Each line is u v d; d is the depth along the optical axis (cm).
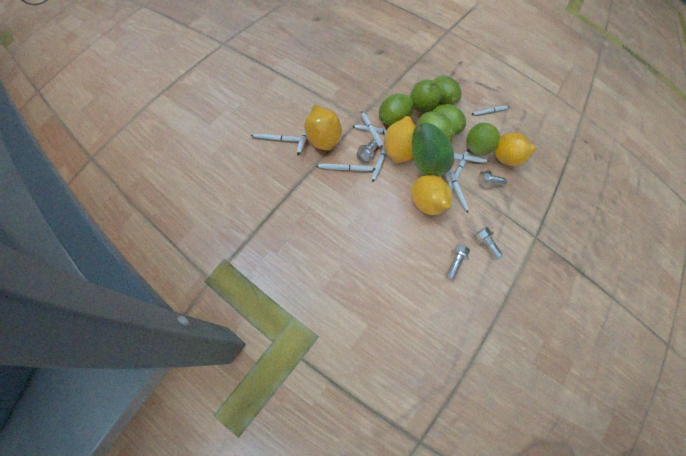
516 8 84.3
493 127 55.2
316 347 46.9
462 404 44.5
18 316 9.3
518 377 46.1
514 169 60.6
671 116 73.7
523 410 44.1
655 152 66.7
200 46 69.8
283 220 54.1
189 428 41.0
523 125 65.2
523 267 53.1
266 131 60.7
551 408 44.1
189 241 51.8
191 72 66.3
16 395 21.0
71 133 59.3
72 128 59.8
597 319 49.9
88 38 72.2
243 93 64.2
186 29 72.5
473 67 71.0
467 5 81.9
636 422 42.5
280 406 43.4
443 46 73.2
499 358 47.2
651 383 45.2
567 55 77.4
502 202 57.6
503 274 52.5
